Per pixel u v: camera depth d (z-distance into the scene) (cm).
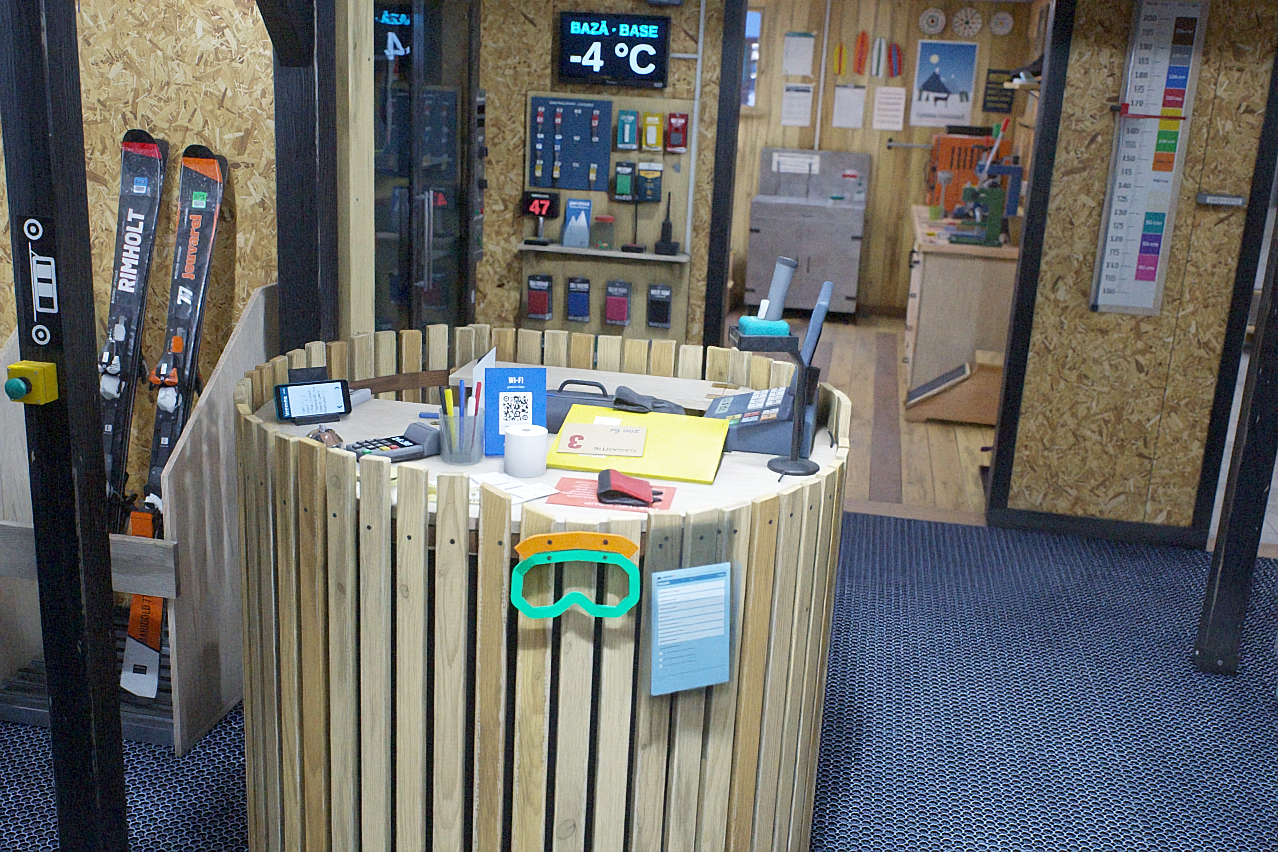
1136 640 425.1
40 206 228.7
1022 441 516.0
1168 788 335.7
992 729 361.2
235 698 352.2
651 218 519.4
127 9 341.7
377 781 225.5
